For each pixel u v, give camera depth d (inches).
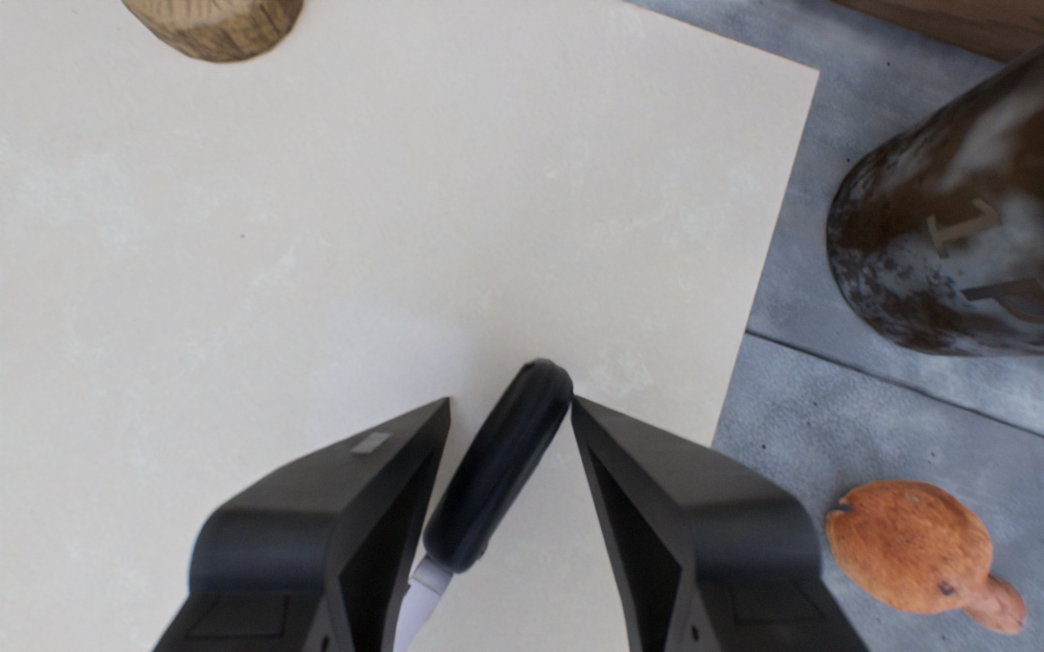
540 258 6.10
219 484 5.63
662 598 3.74
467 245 6.08
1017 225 3.98
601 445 4.42
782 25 6.68
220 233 5.95
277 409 5.75
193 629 2.39
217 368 5.77
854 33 6.72
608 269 6.13
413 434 4.15
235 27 5.65
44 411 5.63
